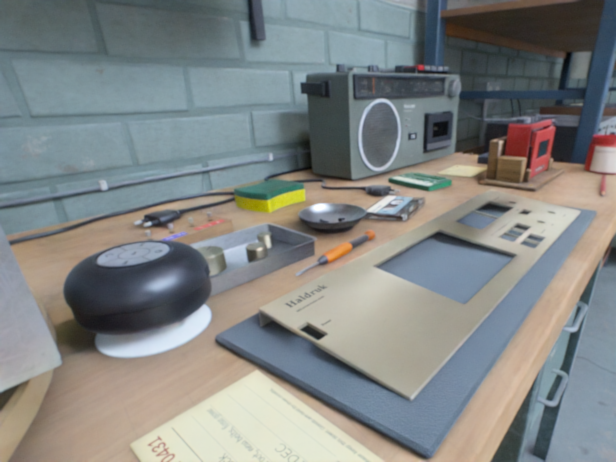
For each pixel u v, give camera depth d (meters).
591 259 0.399
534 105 2.064
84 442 0.195
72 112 0.519
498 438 0.224
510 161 0.664
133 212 0.564
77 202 0.550
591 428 1.267
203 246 0.378
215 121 0.683
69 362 0.253
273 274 0.371
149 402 0.220
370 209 0.534
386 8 0.956
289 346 0.257
